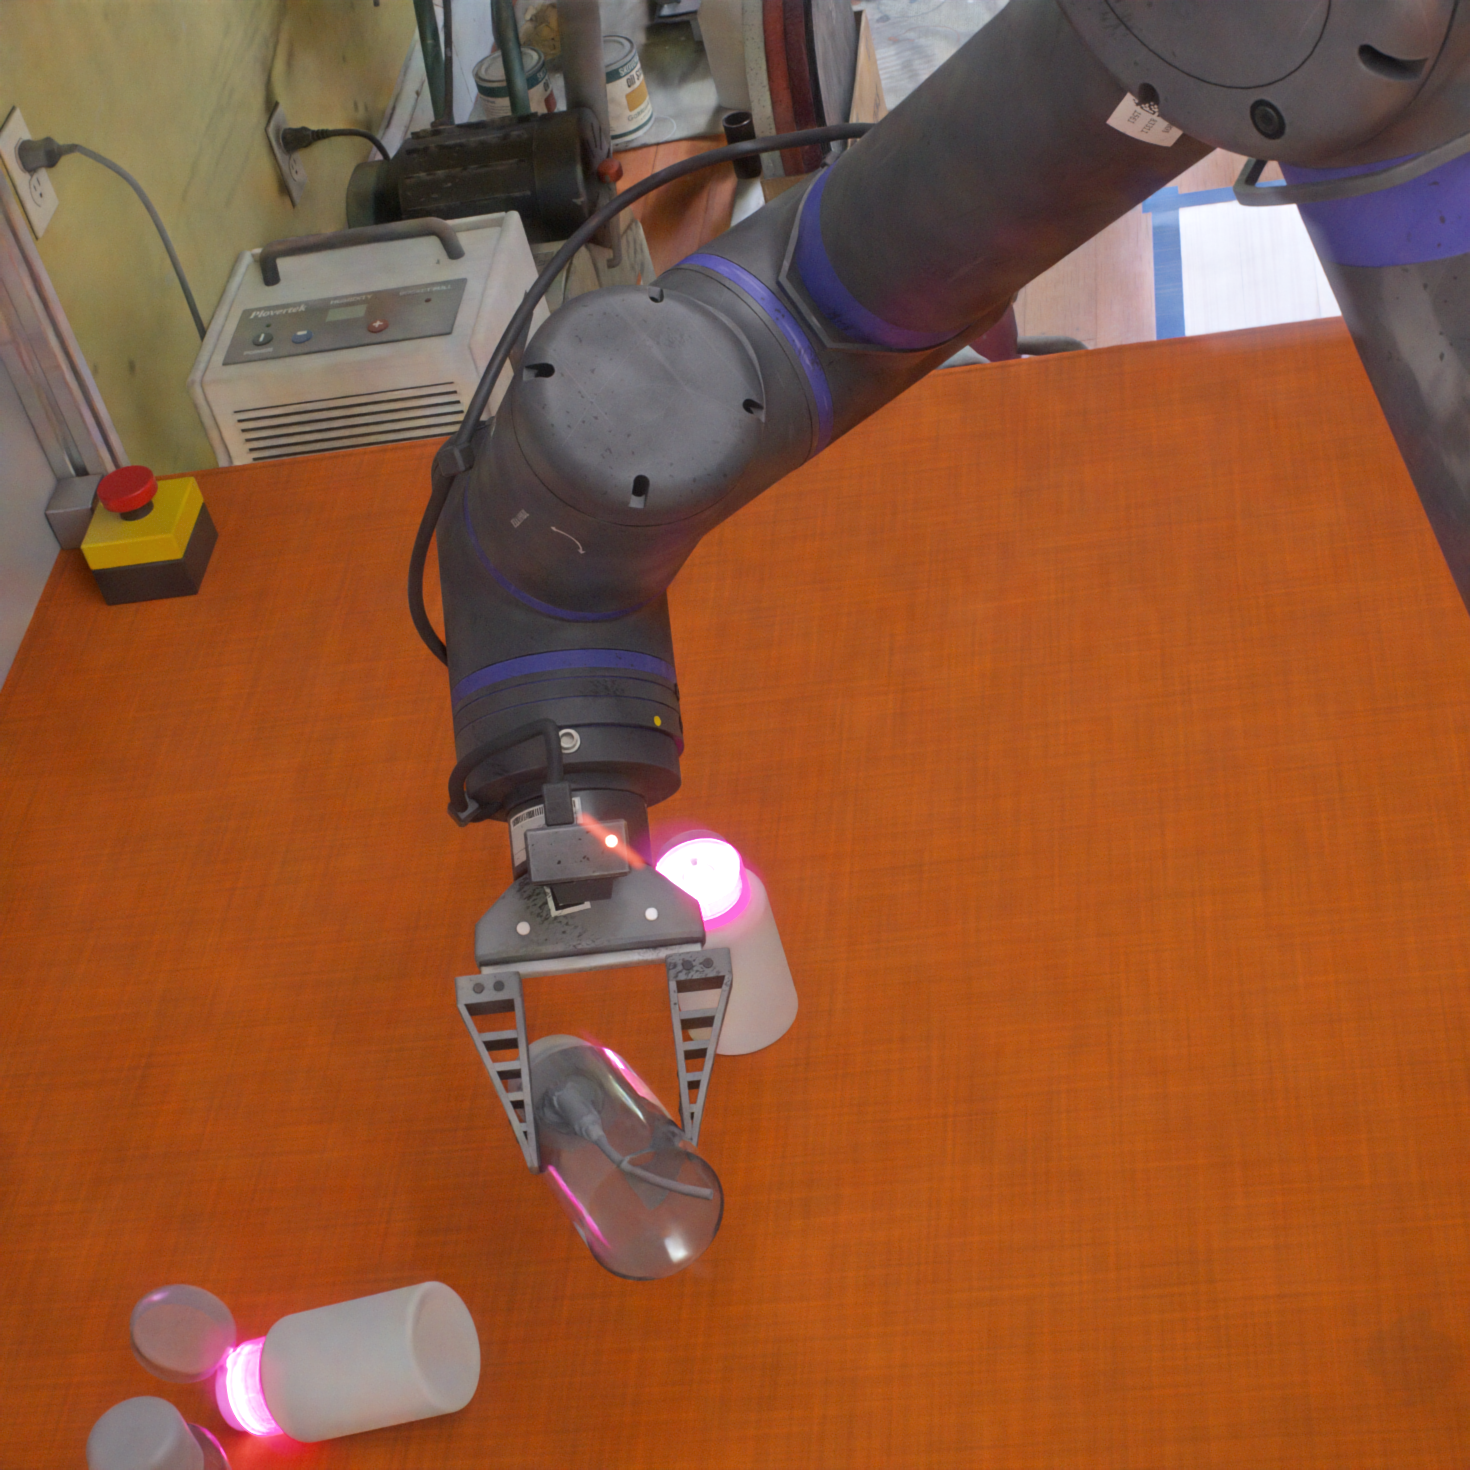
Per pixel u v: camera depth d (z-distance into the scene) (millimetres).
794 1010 1540
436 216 3430
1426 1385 1285
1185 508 1806
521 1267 1455
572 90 3465
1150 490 1828
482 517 1197
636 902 1223
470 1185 1505
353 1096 1574
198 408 2864
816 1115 1488
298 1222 1512
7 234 1940
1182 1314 1343
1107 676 1700
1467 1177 1366
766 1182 1461
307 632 1915
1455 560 716
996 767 1661
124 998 1677
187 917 1720
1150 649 1710
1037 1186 1420
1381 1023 1450
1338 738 1616
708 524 1167
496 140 3419
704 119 4198
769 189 3610
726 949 1222
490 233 2940
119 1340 1478
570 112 3426
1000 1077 1480
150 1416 1253
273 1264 1494
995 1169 1434
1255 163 691
